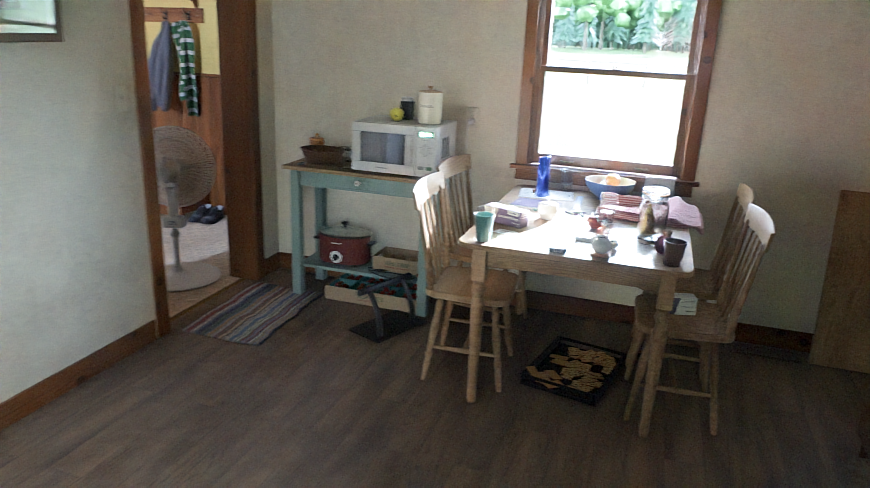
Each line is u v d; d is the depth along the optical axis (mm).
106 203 2974
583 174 3654
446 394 3011
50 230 2704
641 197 3352
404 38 3806
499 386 3034
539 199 3439
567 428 2785
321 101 4080
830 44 3148
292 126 4191
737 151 3413
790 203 3400
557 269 2660
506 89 3703
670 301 2531
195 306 3821
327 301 3981
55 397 2821
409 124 3555
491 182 3880
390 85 3911
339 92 4026
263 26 3953
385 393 2998
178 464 2446
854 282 3317
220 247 4859
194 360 3213
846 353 3367
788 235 3446
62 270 2789
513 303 4032
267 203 4268
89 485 2308
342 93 4022
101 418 2705
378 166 3628
